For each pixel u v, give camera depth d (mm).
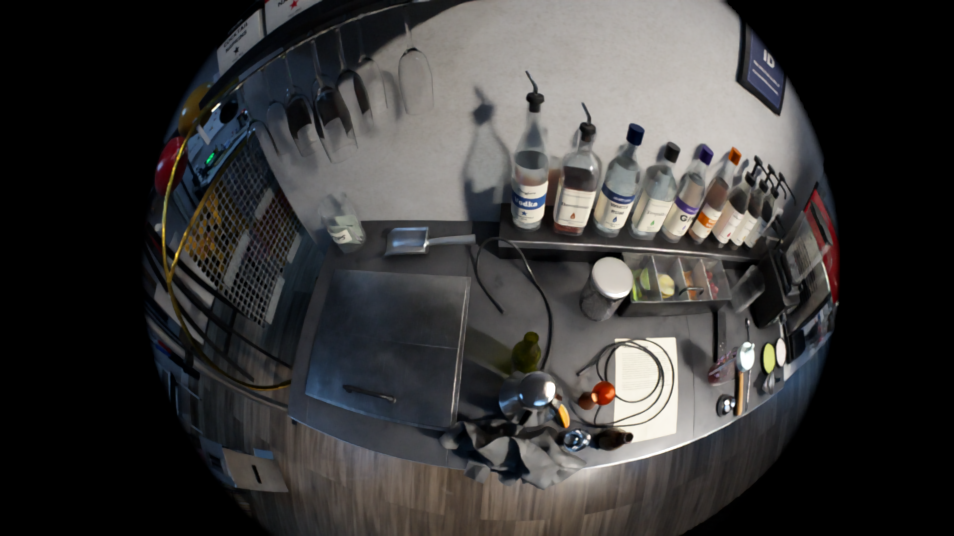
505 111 514
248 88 358
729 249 606
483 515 961
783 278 413
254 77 338
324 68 395
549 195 695
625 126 501
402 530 860
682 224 558
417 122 542
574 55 389
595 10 292
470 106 509
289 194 714
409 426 483
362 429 471
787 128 269
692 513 662
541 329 595
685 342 546
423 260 698
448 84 466
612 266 521
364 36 351
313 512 795
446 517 947
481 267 683
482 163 630
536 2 302
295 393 498
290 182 672
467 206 749
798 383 859
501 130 554
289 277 1776
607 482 1018
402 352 559
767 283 487
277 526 527
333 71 408
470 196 719
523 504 997
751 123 353
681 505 758
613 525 819
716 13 152
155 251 341
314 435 1160
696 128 447
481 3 312
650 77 386
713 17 169
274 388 842
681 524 632
